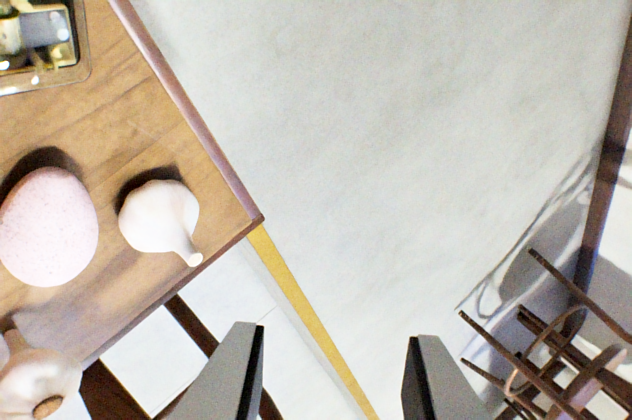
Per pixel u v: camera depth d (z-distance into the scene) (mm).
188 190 427
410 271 1682
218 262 1723
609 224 2374
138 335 1687
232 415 107
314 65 990
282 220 1177
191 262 398
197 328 888
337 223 1307
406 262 1633
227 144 970
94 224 365
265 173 1067
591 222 2438
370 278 1554
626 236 2335
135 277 478
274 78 951
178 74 836
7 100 335
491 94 1402
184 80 848
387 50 1083
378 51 1069
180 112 414
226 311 1888
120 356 1690
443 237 1689
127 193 425
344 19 973
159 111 402
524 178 1808
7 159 355
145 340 1719
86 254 362
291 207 1171
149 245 414
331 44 987
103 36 348
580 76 1645
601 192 2251
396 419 2401
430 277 1794
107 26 346
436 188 1497
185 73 842
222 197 488
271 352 2218
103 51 354
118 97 377
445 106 1308
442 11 1116
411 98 1213
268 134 1015
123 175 414
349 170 1221
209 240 509
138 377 1799
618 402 2335
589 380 1903
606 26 1570
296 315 1577
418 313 1899
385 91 1147
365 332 1729
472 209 1703
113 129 388
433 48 1164
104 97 371
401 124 1243
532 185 1880
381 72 1107
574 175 2065
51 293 434
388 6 1019
